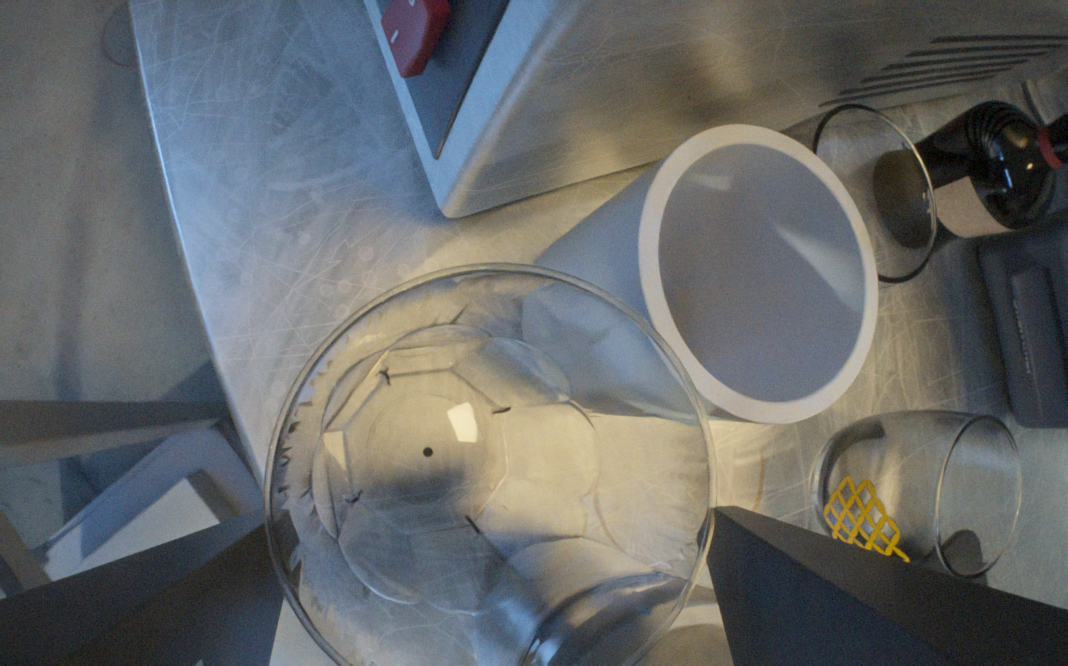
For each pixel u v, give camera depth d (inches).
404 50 5.75
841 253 6.24
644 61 4.70
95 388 35.19
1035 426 11.64
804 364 6.41
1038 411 10.29
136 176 36.89
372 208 8.57
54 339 34.42
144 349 36.49
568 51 4.05
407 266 8.67
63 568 28.63
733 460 10.01
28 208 34.14
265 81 8.20
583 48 4.06
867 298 5.94
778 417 5.46
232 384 7.82
